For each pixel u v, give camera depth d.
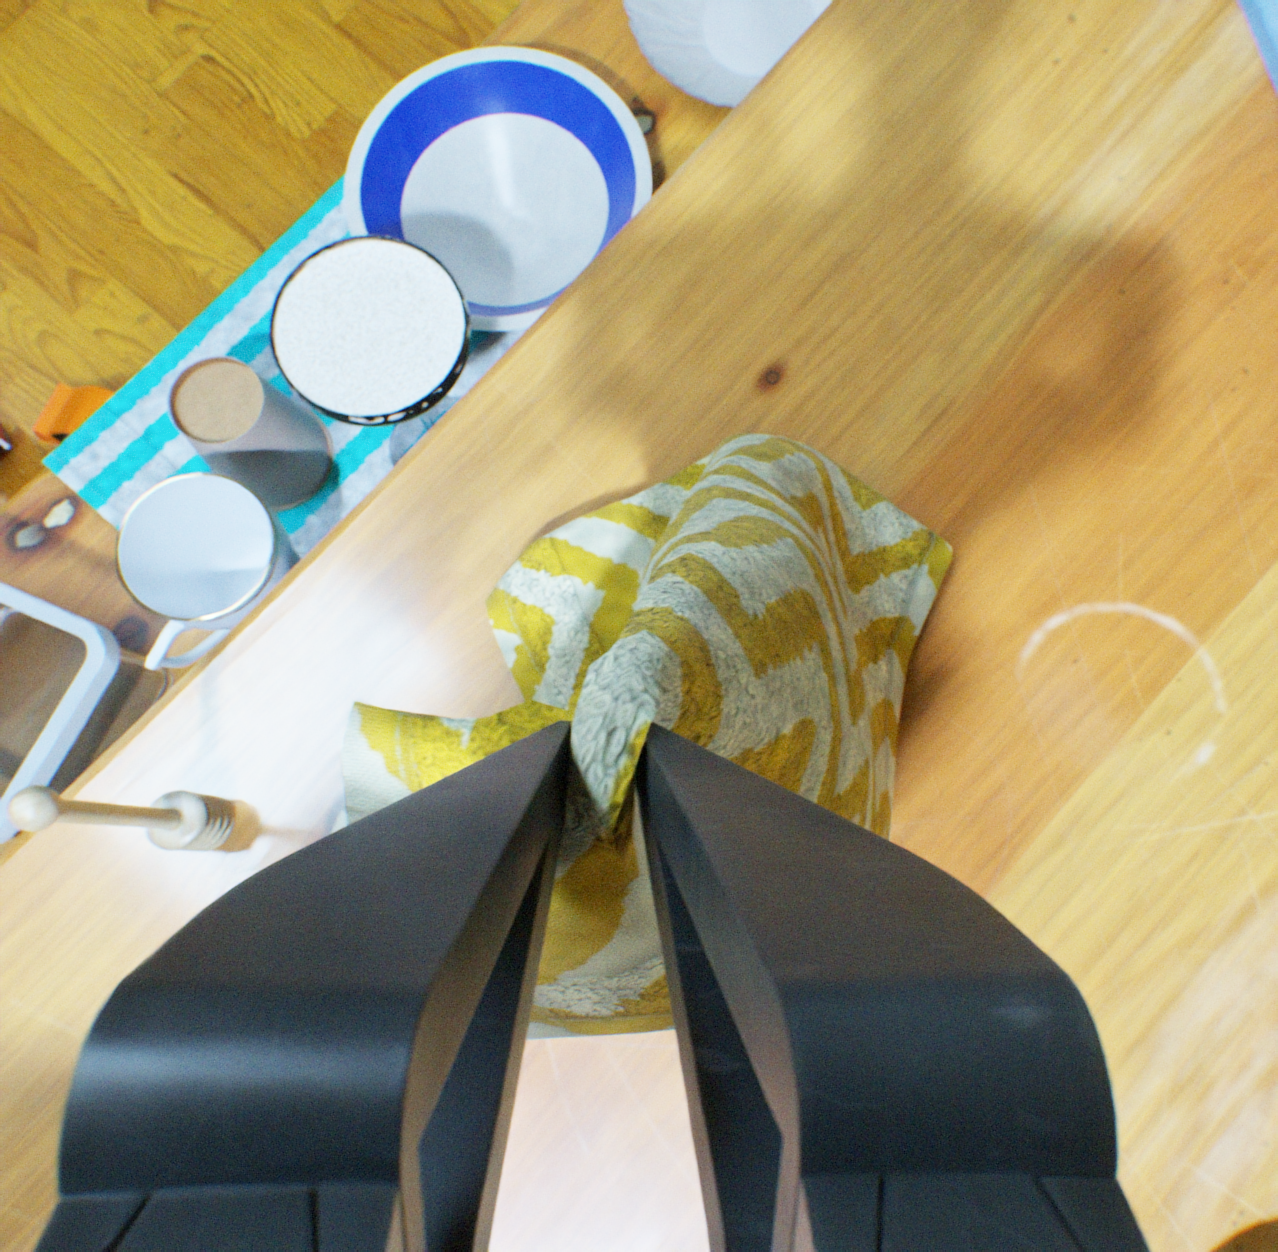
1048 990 0.073
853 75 0.466
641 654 0.139
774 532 0.250
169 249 1.314
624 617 0.401
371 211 0.727
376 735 0.154
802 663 0.214
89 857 0.413
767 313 0.446
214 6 1.378
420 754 0.151
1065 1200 0.069
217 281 1.303
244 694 0.423
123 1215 0.067
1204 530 0.419
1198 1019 0.384
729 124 0.465
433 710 0.418
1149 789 0.400
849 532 0.392
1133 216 0.447
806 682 0.214
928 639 0.415
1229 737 0.403
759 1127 0.104
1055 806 0.400
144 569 0.633
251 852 0.411
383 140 0.736
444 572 0.430
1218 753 0.402
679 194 0.459
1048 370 0.435
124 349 1.290
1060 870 0.396
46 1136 0.394
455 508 0.435
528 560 0.406
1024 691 0.409
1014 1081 0.070
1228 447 0.425
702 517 0.263
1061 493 0.425
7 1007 0.404
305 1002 0.071
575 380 0.444
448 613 0.426
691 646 0.158
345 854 0.094
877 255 0.449
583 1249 0.378
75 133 1.350
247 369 0.688
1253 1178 0.374
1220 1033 0.383
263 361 0.779
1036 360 0.436
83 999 0.403
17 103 1.361
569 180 0.761
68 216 1.328
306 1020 0.070
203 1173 0.068
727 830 0.101
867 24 0.471
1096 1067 0.070
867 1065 0.069
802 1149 0.069
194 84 1.358
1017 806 0.401
